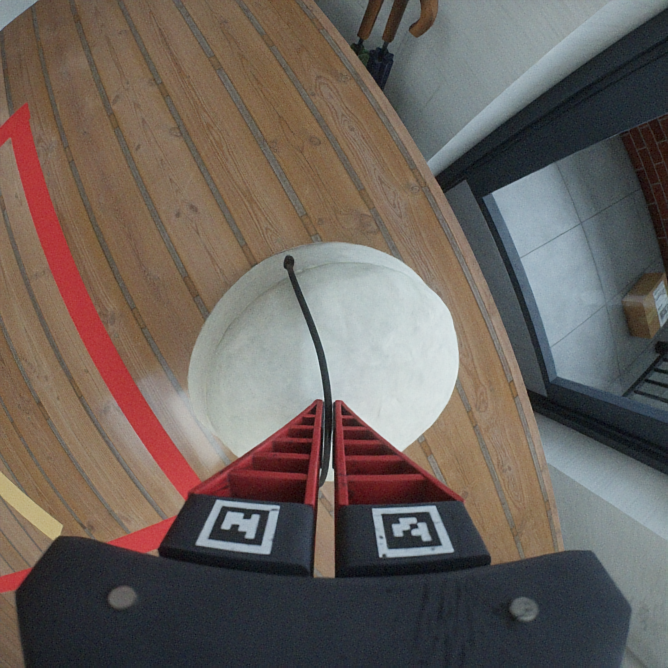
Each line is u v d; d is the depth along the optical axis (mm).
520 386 367
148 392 313
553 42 279
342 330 194
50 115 256
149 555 54
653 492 540
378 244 326
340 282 209
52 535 311
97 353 300
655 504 509
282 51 287
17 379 288
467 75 467
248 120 294
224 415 203
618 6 175
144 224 293
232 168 299
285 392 185
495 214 956
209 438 326
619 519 583
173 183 292
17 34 218
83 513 315
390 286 212
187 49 272
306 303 195
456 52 449
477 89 471
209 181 297
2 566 302
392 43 578
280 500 99
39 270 280
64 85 253
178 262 303
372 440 127
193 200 298
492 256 1061
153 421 316
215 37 274
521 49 333
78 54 248
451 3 370
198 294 309
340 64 297
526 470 385
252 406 190
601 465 737
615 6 176
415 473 103
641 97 319
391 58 473
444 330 221
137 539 328
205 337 297
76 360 298
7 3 235
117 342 303
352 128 309
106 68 259
